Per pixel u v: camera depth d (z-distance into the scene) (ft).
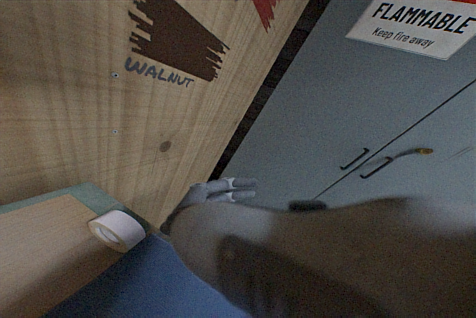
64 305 0.373
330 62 1.503
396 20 1.206
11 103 0.445
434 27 1.148
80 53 0.486
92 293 0.406
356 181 1.844
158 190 1.558
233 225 0.168
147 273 0.482
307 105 1.731
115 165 0.902
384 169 1.679
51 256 0.448
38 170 0.611
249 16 0.939
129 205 1.318
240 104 1.716
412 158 1.544
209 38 0.820
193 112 1.145
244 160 2.376
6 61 0.393
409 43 1.226
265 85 3.352
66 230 0.519
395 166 1.628
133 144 0.902
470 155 1.372
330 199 2.067
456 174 1.460
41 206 0.560
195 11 0.672
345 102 1.581
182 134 1.225
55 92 0.501
